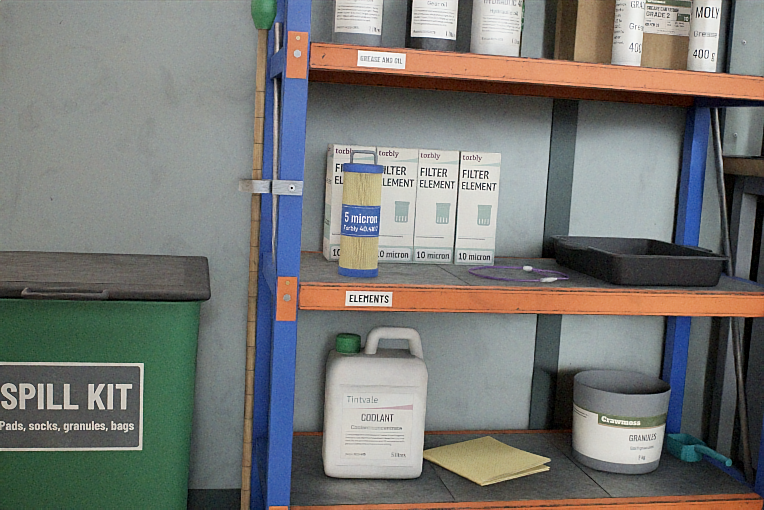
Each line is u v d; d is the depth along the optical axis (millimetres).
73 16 1901
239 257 2031
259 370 2008
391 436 1798
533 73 1617
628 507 1765
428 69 1581
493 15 1708
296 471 1833
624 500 1774
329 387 1786
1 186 1918
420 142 2074
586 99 2077
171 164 1978
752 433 2143
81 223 1958
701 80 1678
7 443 1523
